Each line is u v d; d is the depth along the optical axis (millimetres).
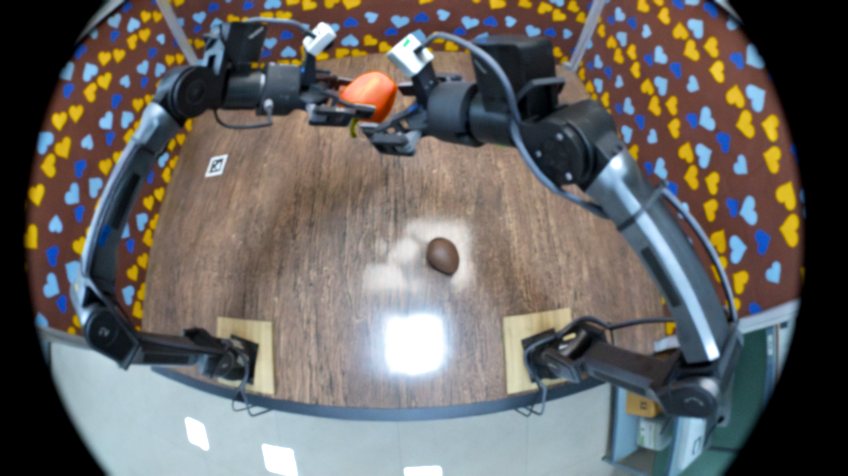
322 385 510
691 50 293
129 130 463
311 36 261
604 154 170
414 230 633
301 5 636
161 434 896
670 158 500
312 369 522
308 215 647
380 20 747
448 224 638
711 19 177
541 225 637
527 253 613
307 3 634
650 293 567
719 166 324
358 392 508
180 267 595
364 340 548
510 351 522
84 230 319
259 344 522
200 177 701
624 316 550
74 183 269
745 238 259
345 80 395
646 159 606
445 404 499
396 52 243
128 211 171
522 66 182
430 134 313
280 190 674
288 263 605
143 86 471
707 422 468
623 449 841
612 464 815
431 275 597
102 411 804
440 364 530
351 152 711
